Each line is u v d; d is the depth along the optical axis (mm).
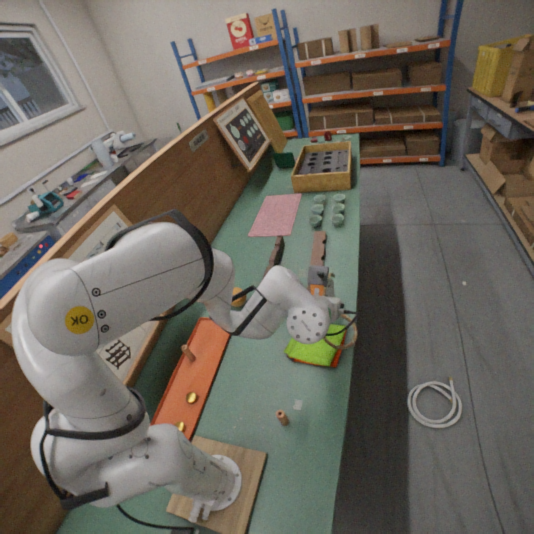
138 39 3107
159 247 283
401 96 2964
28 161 2502
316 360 768
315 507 519
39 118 2639
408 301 1784
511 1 2197
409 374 1439
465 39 2423
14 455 503
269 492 560
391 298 1836
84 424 304
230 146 1393
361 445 1242
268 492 560
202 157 1235
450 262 1923
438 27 2390
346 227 1186
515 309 1519
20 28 2410
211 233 1323
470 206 2315
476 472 1031
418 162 3079
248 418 705
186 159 1123
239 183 1600
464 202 2374
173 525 541
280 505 536
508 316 1502
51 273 238
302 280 1024
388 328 1682
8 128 2347
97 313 242
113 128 3534
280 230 1267
